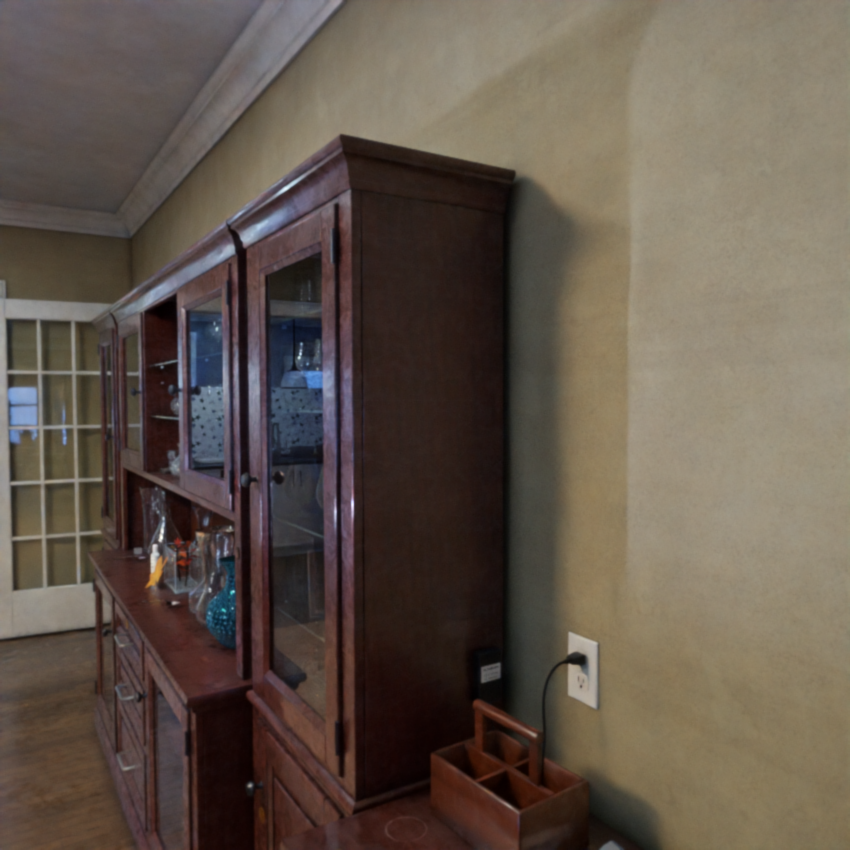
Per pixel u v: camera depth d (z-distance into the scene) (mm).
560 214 1260
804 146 885
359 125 1914
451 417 1315
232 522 2887
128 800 2542
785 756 925
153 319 2780
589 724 1228
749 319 954
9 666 4031
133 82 2764
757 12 934
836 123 851
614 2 1142
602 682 1200
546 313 1297
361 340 1213
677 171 1047
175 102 2952
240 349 1747
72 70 2661
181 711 1794
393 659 1266
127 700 2539
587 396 1214
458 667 1341
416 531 1283
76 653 4234
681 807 1067
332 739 1292
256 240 1595
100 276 4757
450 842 1125
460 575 1337
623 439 1147
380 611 1249
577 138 1219
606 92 1161
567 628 1269
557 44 1256
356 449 1214
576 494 1242
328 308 1262
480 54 1448
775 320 923
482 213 1338
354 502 1216
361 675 1233
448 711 1332
